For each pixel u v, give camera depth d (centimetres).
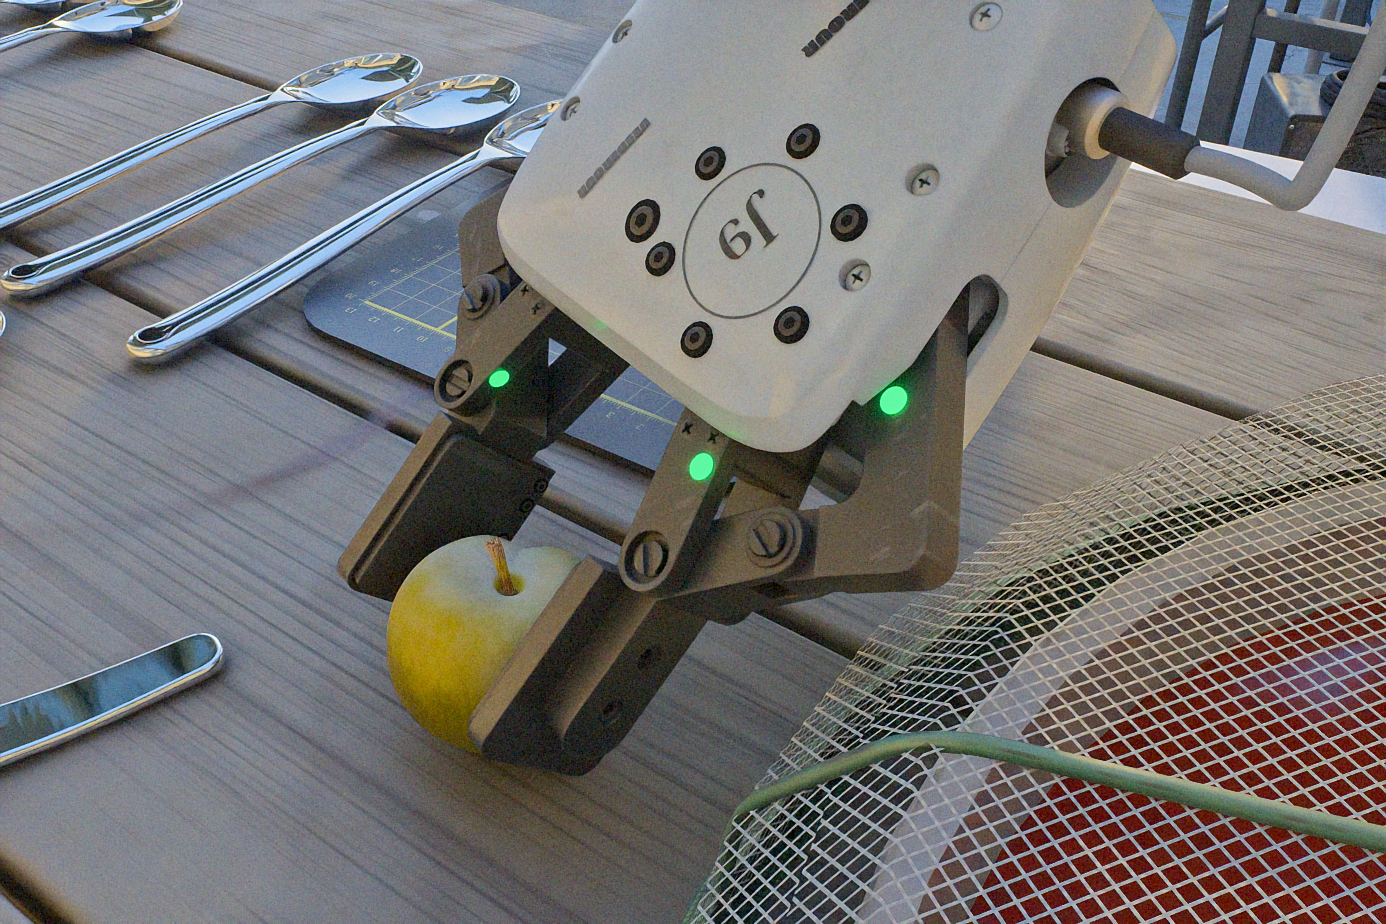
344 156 50.3
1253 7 190.2
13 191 47.7
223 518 32.6
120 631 29.3
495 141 48.8
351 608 30.0
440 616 24.1
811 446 23.7
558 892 23.9
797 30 22.3
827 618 29.9
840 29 21.8
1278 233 45.3
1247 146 185.9
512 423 26.6
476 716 22.8
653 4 25.1
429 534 26.4
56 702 27.1
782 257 21.2
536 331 25.5
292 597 30.3
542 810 25.4
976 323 22.5
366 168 49.4
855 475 24.9
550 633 22.4
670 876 24.2
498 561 24.8
